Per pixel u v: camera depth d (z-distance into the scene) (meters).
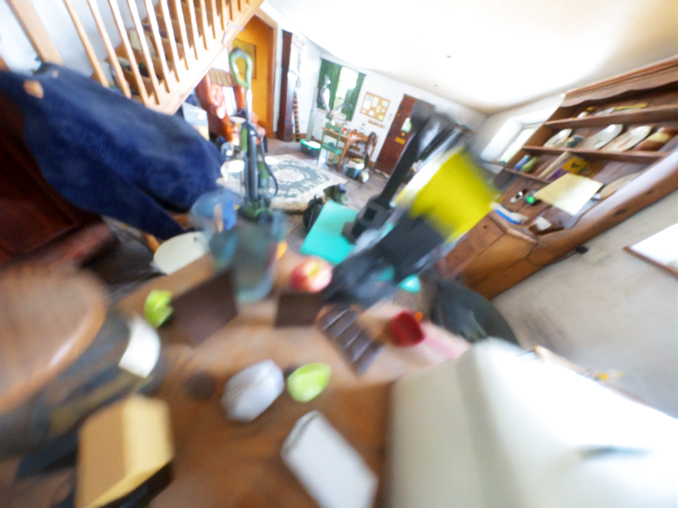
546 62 1.740
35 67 1.474
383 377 0.272
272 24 3.139
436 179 0.121
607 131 1.334
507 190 2.170
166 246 0.727
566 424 0.127
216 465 0.163
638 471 0.117
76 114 0.508
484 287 1.615
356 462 0.182
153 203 0.725
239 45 4.261
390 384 0.267
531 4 1.254
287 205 2.111
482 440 0.124
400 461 0.183
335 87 4.902
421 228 0.126
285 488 0.166
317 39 3.770
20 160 0.657
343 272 0.124
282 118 4.373
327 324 0.305
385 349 0.309
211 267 0.322
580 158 1.398
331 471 0.163
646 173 0.899
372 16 2.185
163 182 0.707
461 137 0.132
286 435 0.193
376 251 0.169
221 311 0.230
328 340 0.290
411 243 0.134
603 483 0.105
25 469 0.073
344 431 0.211
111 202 0.668
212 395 0.198
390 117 4.868
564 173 1.438
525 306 1.352
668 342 0.724
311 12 2.696
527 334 1.246
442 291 0.153
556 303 1.170
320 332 0.296
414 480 0.158
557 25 1.324
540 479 0.097
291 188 2.557
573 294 1.106
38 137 0.485
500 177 0.116
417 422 0.186
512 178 2.186
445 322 0.153
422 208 0.129
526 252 1.320
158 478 0.122
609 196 1.000
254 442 0.182
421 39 2.250
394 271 0.168
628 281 0.911
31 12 1.005
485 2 1.388
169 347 0.218
